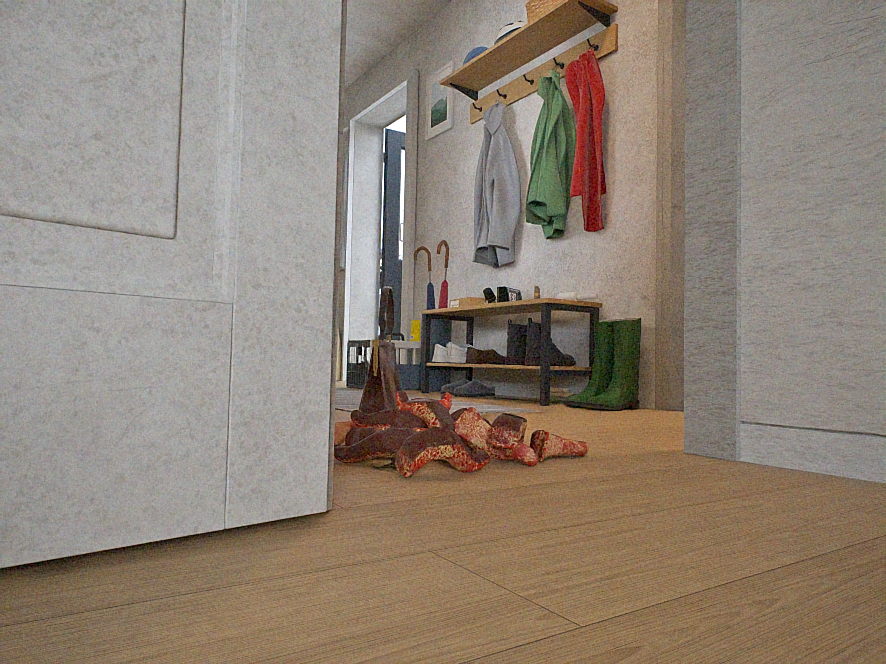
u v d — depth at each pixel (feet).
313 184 2.213
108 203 1.770
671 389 8.204
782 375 3.735
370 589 1.598
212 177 1.999
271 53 2.108
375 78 15.829
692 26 4.302
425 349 11.128
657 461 3.834
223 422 1.973
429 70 13.642
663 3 8.506
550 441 3.829
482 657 1.244
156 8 1.869
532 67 10.783
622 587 1.653
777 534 2.214
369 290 16.799
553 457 3.901
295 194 2.163
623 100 9.070
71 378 1.685
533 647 1.293
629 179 8.917
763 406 3.823
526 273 10.685
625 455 4.056
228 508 1.981
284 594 1.551
